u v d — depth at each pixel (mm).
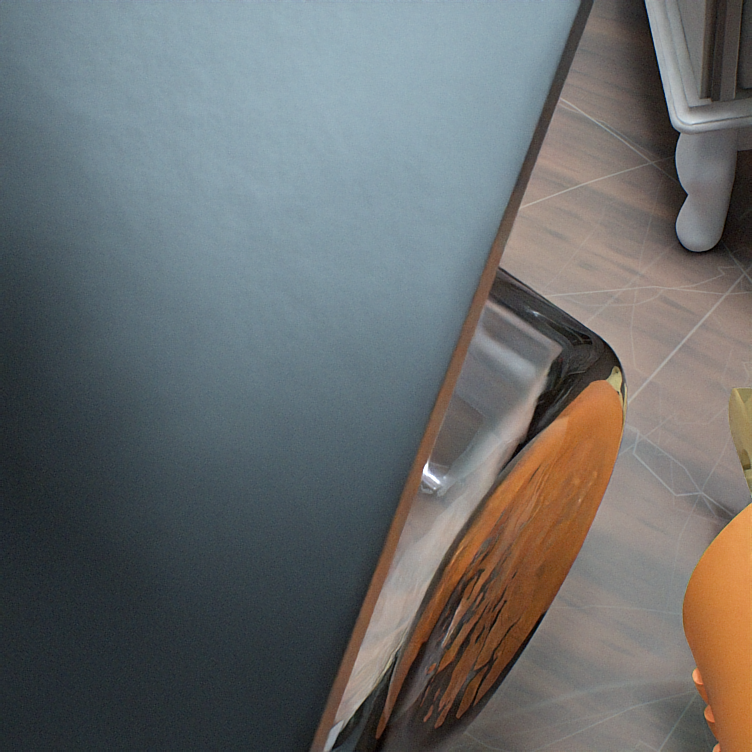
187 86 51
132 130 51
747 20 215
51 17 51
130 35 51
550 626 226
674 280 246
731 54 218
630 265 248
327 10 51
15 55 51
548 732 220
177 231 50
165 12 51
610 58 263
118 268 50
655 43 232
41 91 51
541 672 224
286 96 50
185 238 50
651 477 234
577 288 247
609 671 223
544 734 220
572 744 219
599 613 226
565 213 253
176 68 51
